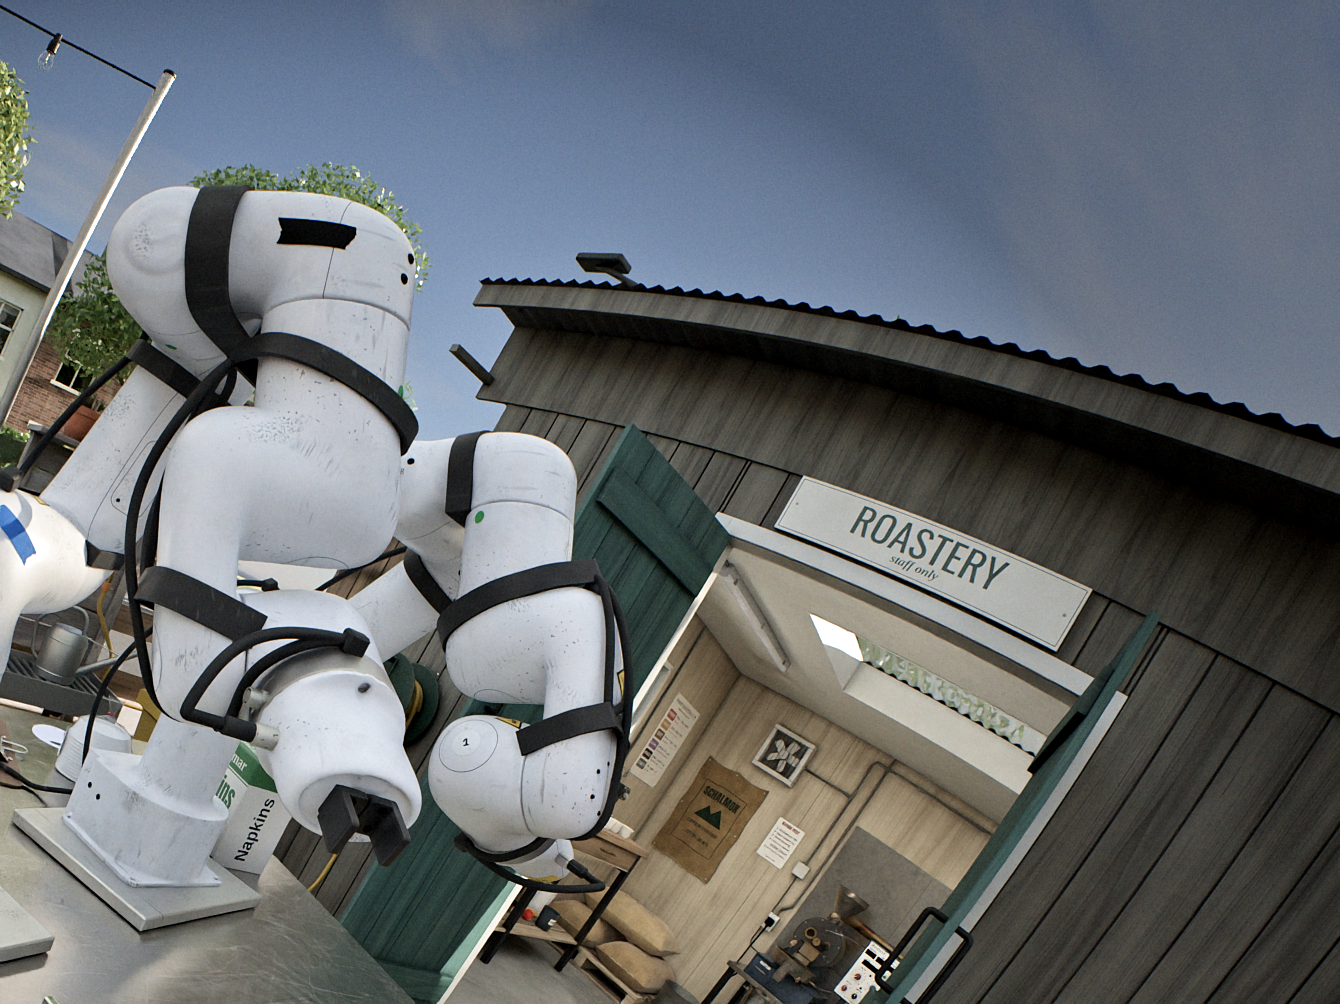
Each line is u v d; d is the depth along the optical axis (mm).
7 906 555
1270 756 984
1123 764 1233
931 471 1510
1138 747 1204
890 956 1270
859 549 1683
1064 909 1346
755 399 1867
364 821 344
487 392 2652
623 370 2204
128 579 374
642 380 2153
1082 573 1259
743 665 4417
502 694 495
